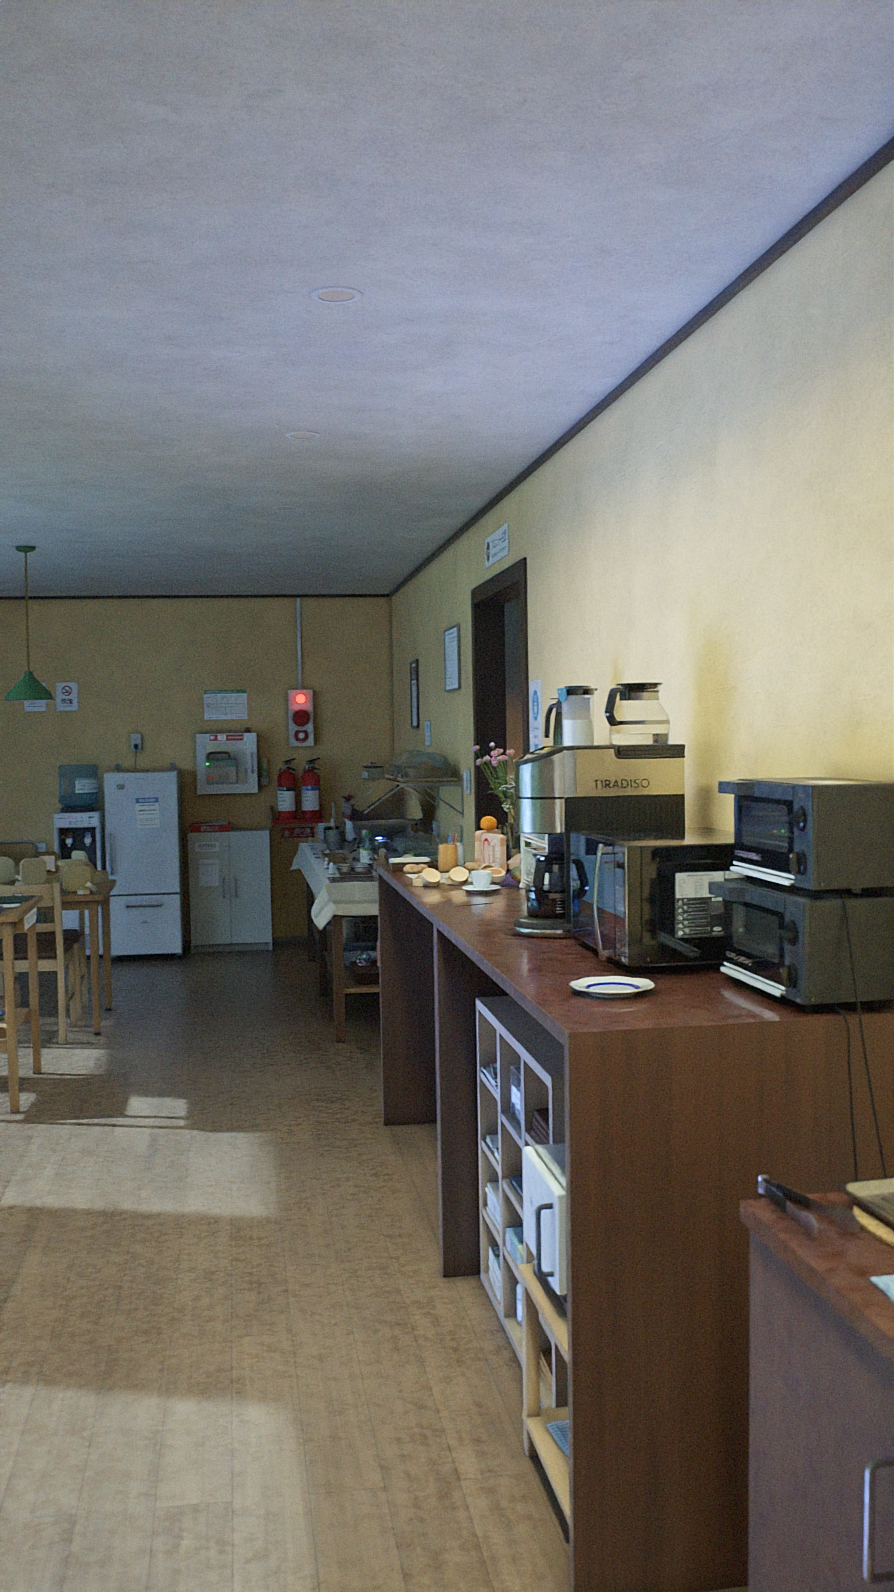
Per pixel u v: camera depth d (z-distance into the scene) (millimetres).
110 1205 4417
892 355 2402
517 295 3180
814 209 2647
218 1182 4637
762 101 2189
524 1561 2453
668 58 2042
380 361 3731
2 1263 3925
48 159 2359
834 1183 2352
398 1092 5288
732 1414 2342
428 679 8223
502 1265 3454
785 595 2909
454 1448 2862
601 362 3779
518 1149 3448
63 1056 6526
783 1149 2335
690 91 2152
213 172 2438
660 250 2889
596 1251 2293
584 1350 2297
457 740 7219
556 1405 2886
